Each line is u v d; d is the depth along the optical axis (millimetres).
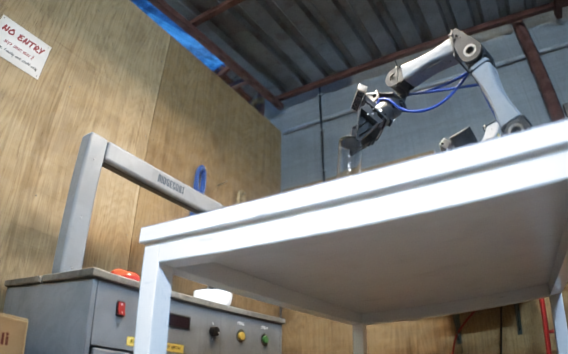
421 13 2458
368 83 3012
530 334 1747
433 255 919
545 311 1594
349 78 3132
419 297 1395
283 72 2994
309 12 2488
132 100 1931
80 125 1630
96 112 1721
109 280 930
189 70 2387
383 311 1637
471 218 713
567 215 703
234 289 1016
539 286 1340
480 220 723
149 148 1961
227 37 2679
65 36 1639
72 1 1704
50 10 1584
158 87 2117
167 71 2210
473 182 538
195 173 2182
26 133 1394
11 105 1355
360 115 1081
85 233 1167
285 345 2461
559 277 1027
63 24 1639
